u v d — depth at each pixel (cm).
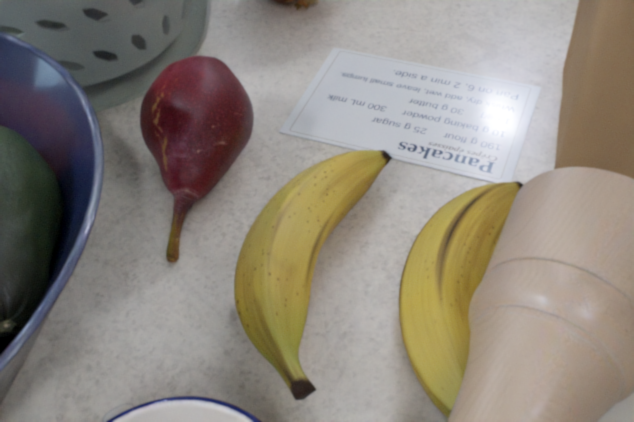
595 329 26.7
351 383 36.3
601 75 36.2
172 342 38.4
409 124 49.1
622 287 27.5
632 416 32.3
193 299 40.2
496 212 39.7
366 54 54.7
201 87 42.5
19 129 37.1
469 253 37.4
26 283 28.0
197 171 42.6
